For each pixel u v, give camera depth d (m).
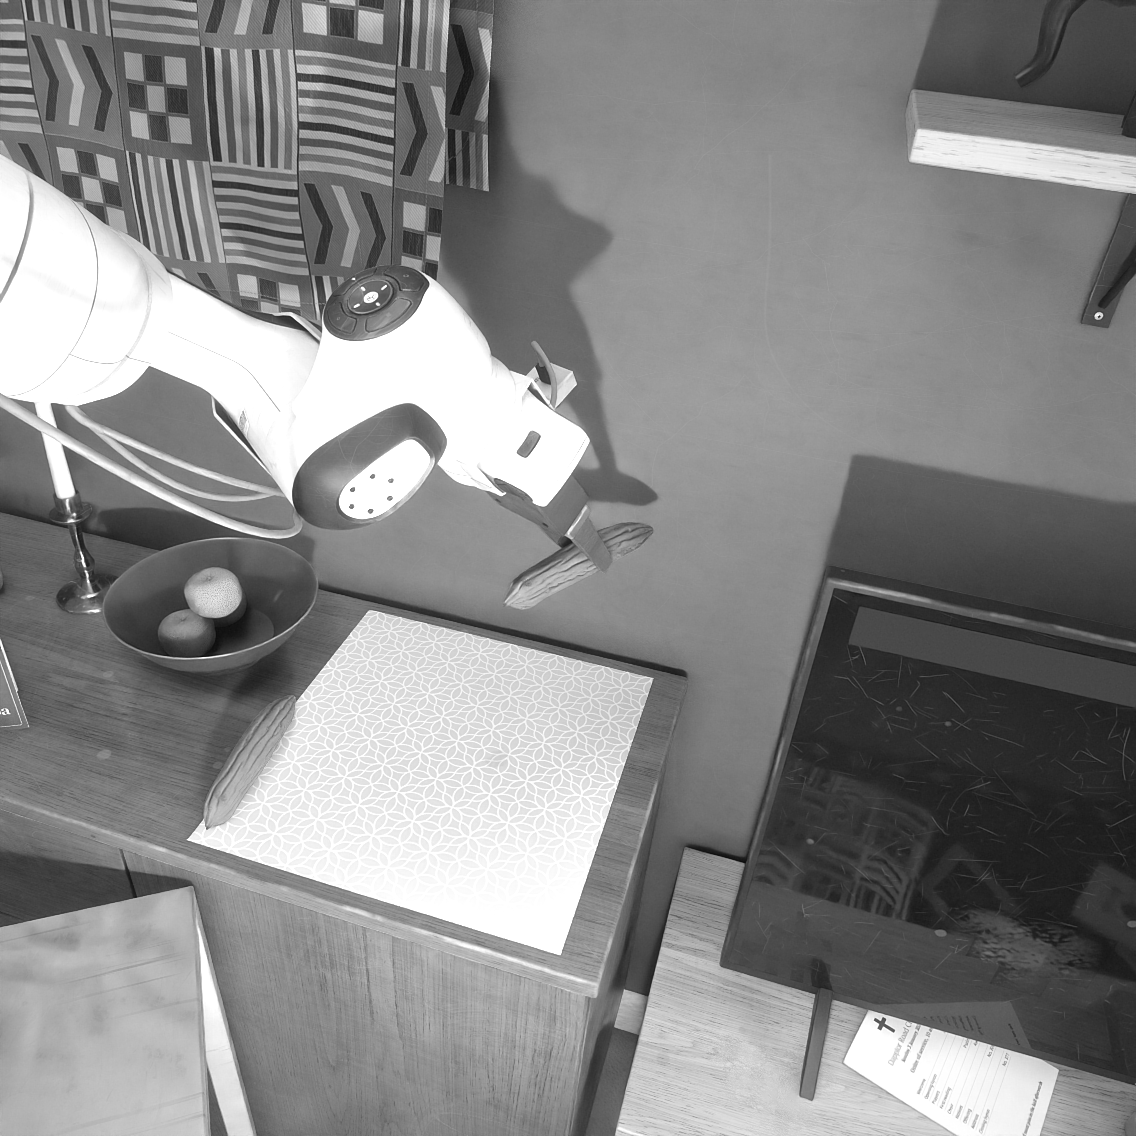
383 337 0.591
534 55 0.853
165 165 0.914
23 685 1.070
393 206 0.876
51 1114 0.730
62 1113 0.731
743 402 0.973
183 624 1.083
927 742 0.852
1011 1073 1.079
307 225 0.910
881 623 0.800
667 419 1.007
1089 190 0.786
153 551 1.304
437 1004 0.914
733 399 0.975
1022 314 0.853
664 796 1.308
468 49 0.846
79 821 0.921
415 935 0.853
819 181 0.842
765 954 1.072
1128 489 0.908
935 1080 1.067
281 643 1.082
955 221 0.828
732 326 0.935
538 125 0.885
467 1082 0.981
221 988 1.026
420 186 0.859
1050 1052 1.026
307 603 1.127
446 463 0.712
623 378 0.997
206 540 1.193
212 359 0.652
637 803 0.989
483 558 1.177
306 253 0.928
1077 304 0.835
